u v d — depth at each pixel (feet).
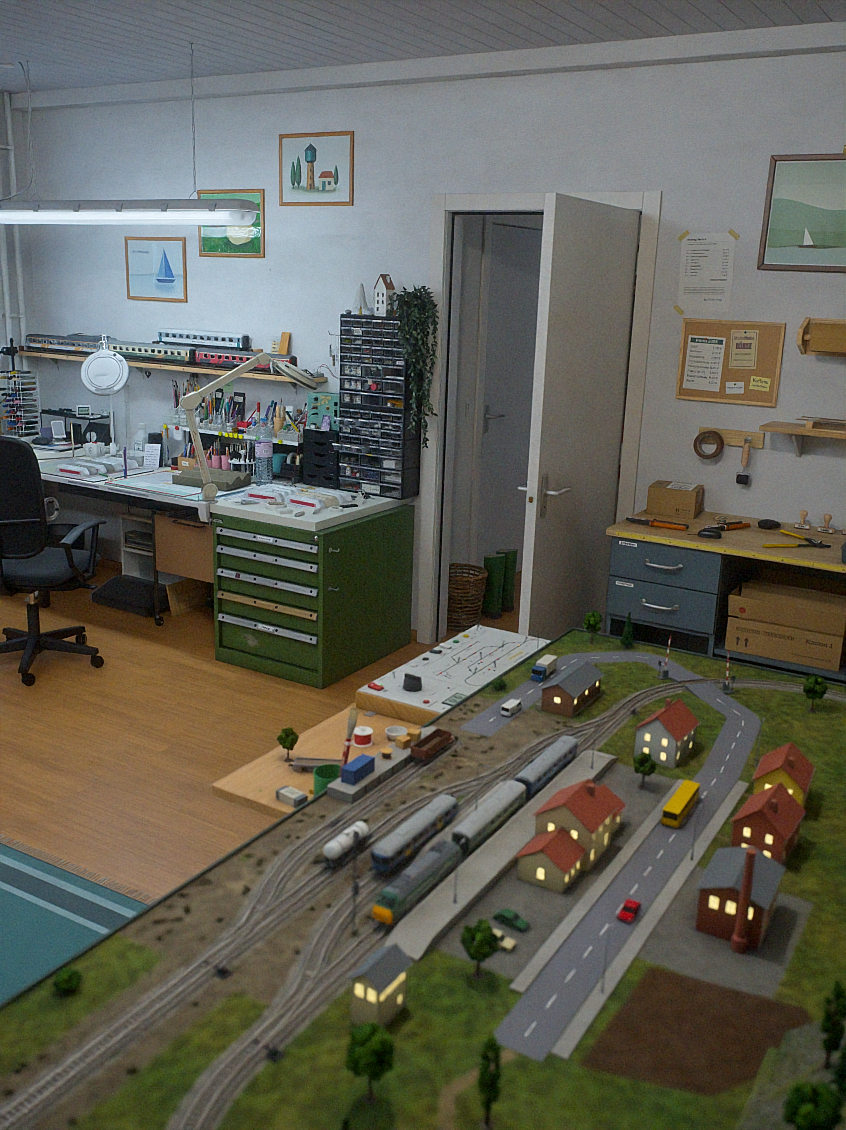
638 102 13.395
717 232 13.228
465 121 14.675
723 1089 3.996
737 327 13.310
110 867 10.283
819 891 5.335
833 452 13.062
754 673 8.313
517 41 13.232
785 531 12.823
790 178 12.635
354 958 4.656
